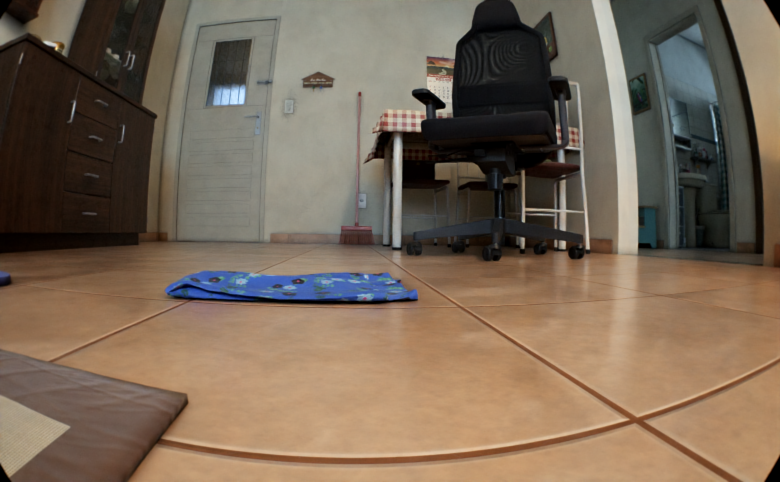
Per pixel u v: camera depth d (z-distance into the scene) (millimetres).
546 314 405
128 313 338
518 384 207
